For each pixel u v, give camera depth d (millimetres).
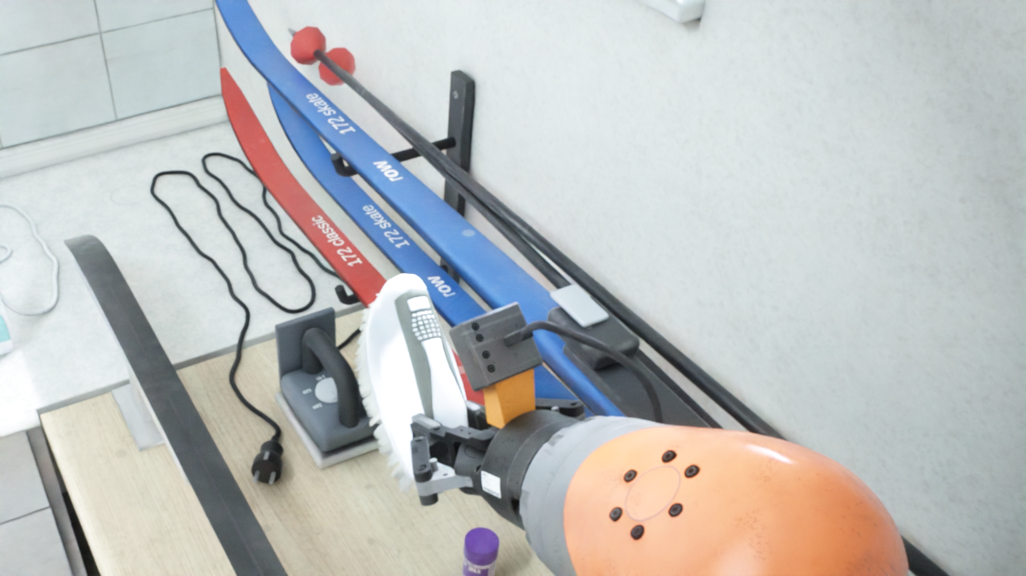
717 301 834
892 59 622
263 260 1570
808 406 778
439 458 717
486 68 1038
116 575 1150
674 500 459
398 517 1197
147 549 1175
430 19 1109
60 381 1386
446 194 1171
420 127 1209
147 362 1207
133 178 1752
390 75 1237
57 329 1466
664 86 810
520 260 1097
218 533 1027
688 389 905
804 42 676
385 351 802
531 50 958
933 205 628
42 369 1404
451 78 1078
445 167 1032
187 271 1556
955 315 638
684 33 772
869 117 649
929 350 664
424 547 1164
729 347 838
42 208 1694
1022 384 612
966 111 590
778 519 422
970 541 682
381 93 1275
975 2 565
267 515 1205
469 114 1084
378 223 1286
